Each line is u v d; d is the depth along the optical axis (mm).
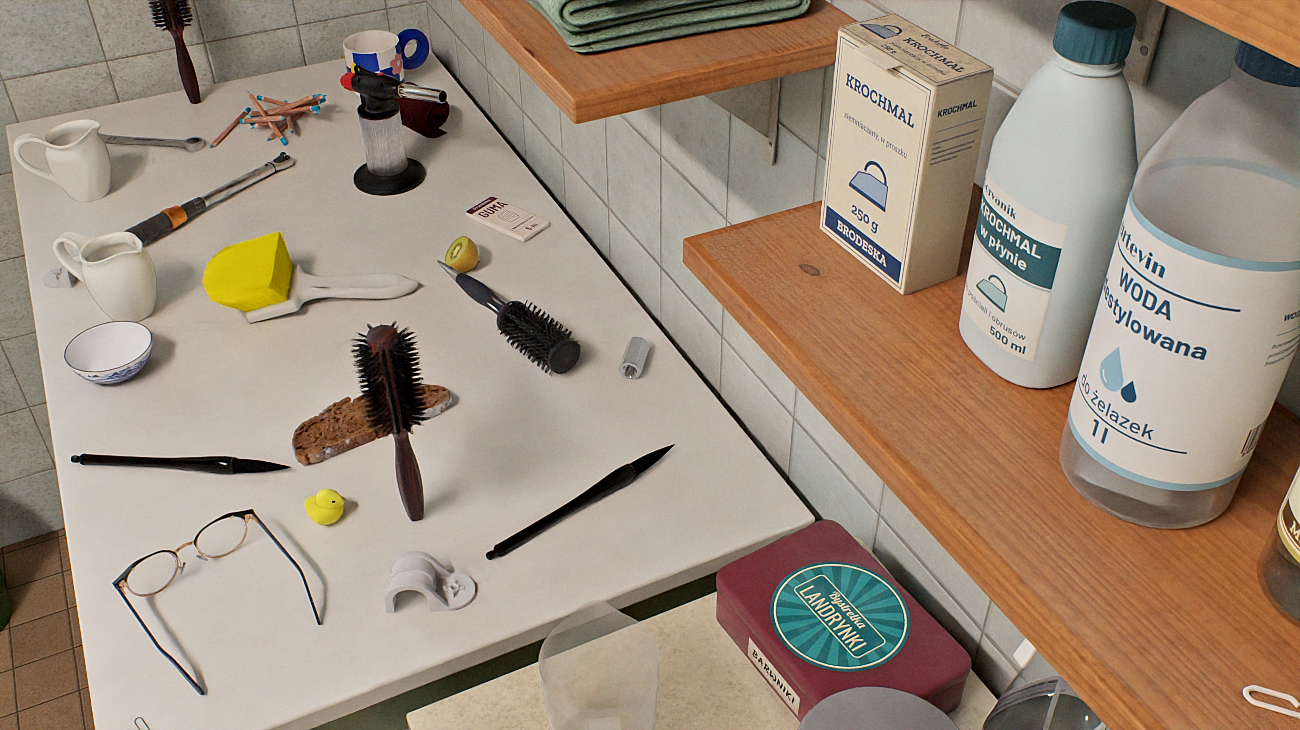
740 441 1286
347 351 1412
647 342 1393
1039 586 559
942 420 650
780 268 764
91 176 1649
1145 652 529
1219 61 635
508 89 1793
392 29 2086
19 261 2026
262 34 1991
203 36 1950
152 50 1927
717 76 861
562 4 859
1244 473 616
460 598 1114
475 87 1954
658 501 1217
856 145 733
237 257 1464
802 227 802
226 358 1404
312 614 1107
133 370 1350
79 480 1247
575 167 1619
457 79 2041
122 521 1201
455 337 1432
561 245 1586
